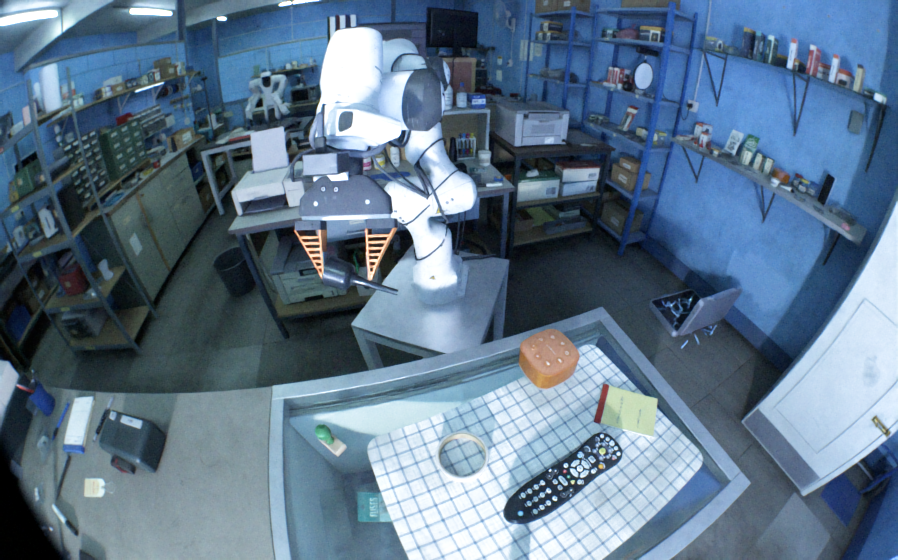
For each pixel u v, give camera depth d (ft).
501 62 16.119
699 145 5.526
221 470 1.018
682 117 6.573
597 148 7.374
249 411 1.414
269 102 10.299
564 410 1.748
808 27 3.384
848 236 2.945
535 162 12.511
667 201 7.803
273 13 17.303
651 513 1.150
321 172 0.960
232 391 1.488
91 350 2.911
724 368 5.180
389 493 1.220
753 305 5.641
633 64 7.914
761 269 5.419
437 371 1.977
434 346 2.649
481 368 2.132
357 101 1.134
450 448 1.497
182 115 8.049
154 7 6.385
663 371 5.245
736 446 3.716
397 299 3.104
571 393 1.855
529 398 1.818
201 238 7.560
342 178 1.161
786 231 4.796
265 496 1.006
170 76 6.242
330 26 5.049
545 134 6.965
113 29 5.491
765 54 3.776
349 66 1.107
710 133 5.819
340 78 1.106
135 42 7.945
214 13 10.298
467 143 6.558
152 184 5.146
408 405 1.955
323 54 14.722
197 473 0.924
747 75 4.955
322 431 1.286
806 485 2.547
